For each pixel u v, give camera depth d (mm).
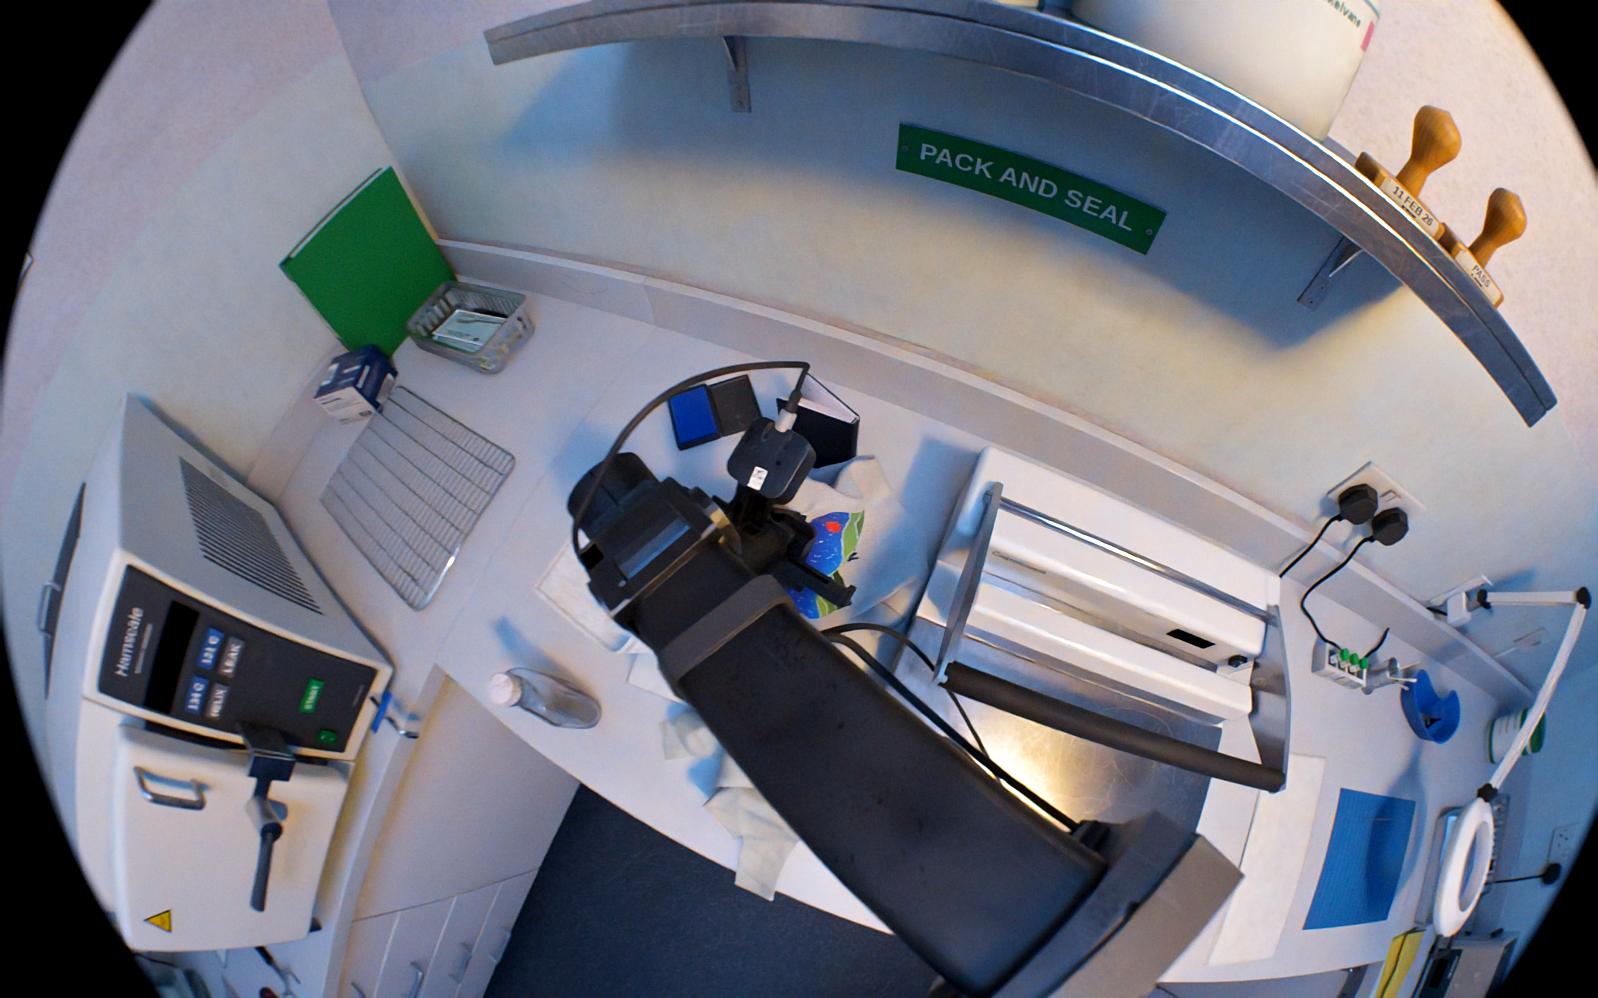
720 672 166
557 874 1059
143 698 114
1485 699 364
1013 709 325
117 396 207
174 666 157
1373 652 470
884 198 436
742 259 586
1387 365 269
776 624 173
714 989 925
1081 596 452
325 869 335
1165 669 381
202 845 125
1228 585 416
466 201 664
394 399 694
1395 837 313
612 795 445
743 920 1036
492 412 670
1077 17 159
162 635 147
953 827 113
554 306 772
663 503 227
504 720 474
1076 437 554
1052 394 557
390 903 458
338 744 367
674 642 174
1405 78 91
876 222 465
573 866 1077
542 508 597
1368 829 338
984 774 123
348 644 411
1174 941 69
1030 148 330
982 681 331
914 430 646
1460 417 229
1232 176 254
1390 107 119
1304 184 123
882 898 104
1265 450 443
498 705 482
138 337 226
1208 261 326
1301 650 489
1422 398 257
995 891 97
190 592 186
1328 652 456
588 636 521
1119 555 427
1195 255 329
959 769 124
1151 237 338
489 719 701
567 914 1002
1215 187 271
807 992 930
